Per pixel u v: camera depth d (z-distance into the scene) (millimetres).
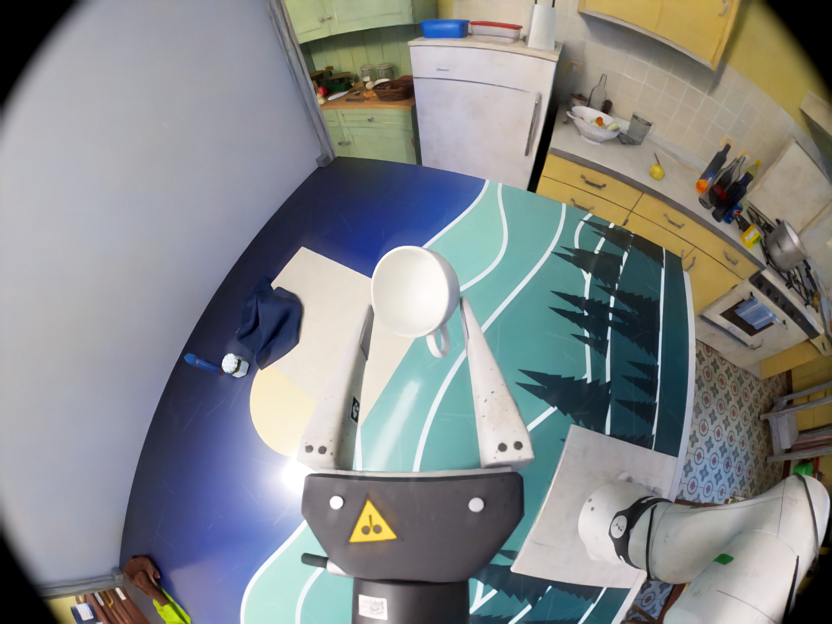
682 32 271
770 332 696
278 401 504
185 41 220
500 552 352
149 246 406
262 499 417
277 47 429
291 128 650
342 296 593
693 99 551
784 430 645
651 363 458
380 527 80
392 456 446
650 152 830
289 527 392
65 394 234
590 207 978
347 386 141
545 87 634
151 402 494
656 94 669
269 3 299
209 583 312
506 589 315
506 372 491
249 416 493
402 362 519
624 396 440
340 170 811
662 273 546
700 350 1242
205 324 606
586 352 489
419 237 644
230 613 279
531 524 368
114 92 160
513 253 602
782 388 913
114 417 374
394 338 540
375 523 81
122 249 340
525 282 567
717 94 433
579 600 275
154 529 359
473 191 703
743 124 429
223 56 326
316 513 85
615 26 501
